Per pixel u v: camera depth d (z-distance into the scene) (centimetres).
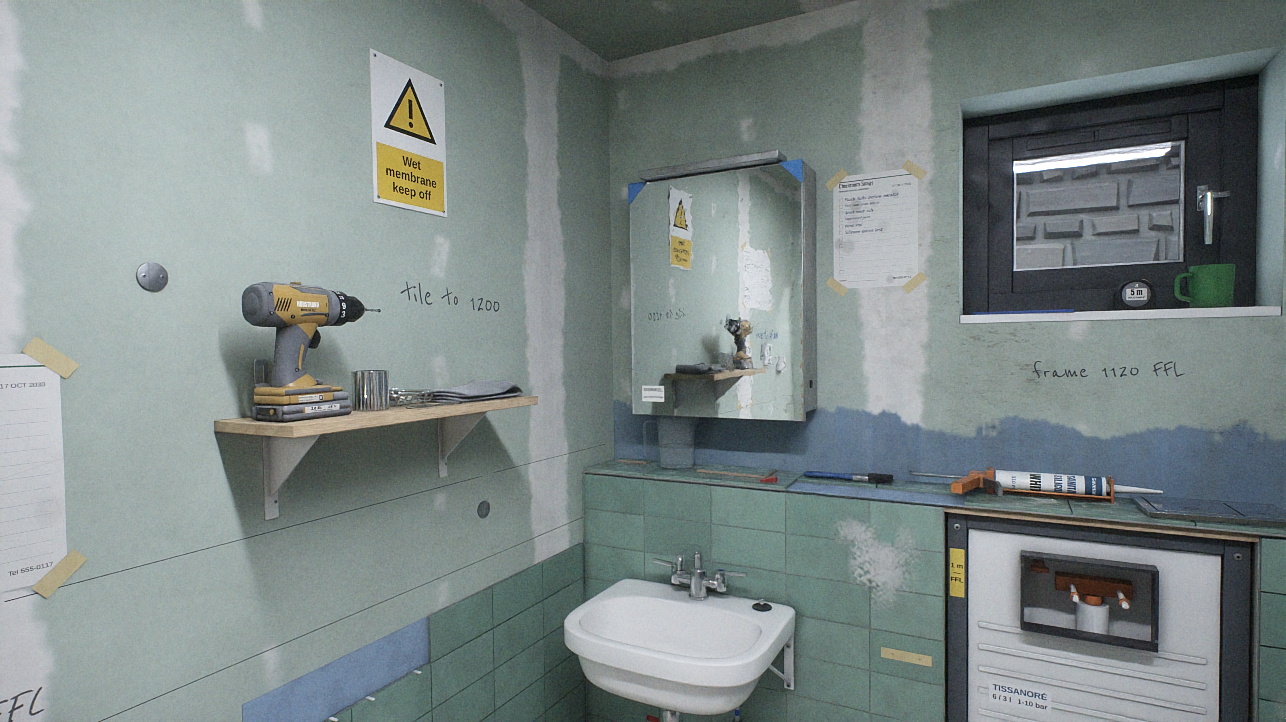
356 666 130.1
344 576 128.0
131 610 96.8
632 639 175.8
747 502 174.2
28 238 86.4
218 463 107.4
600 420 208.9
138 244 97.4
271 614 115.2
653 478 188.3
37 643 87.4
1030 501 149.7
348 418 106.4
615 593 179.2
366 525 132.4
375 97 133.6
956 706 154.9
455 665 152.4
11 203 84.9
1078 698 144.3
